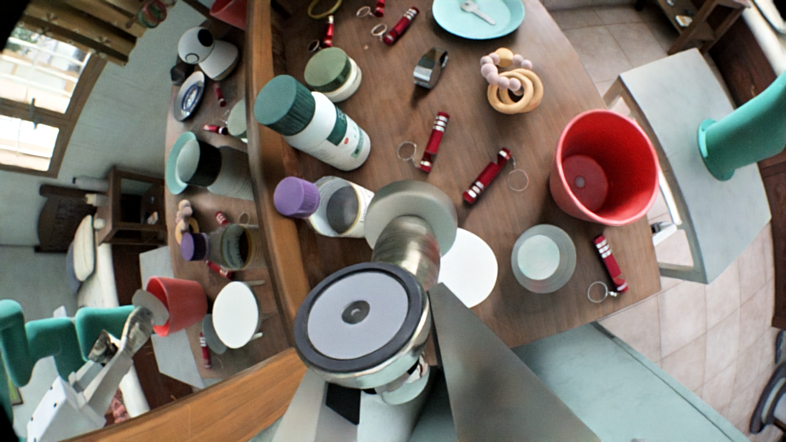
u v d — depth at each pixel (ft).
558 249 0.958
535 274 0.980
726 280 2.233
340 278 0.270
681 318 2.499
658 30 2.582
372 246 0.509
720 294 2.262
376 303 0.234
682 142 1.060
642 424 0.819
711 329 2.269
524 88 0.917
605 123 0.698
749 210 0.851
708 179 0.995
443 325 0.243
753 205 0.834
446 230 0.469
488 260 0.841
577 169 0.928
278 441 0.200
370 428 1.270
